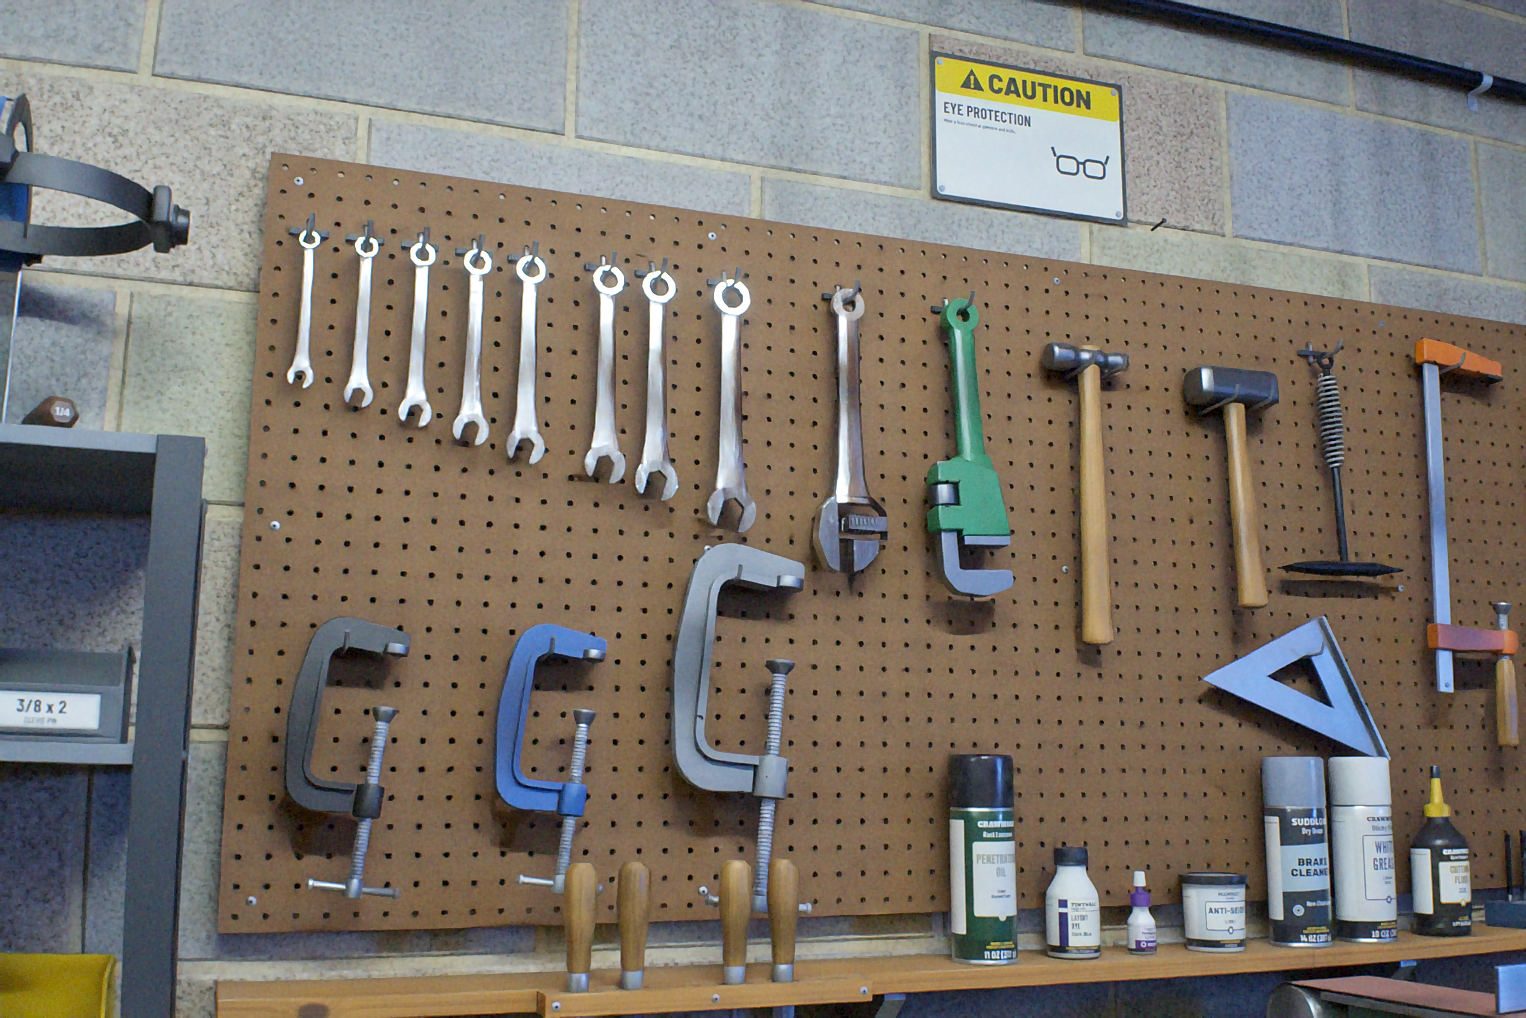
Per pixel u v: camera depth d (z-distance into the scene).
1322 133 1.910
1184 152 1.826
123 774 1.294
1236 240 1.835
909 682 1.546
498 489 1.429
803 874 1.470
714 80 1.617
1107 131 1.789
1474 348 1.905
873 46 1.696
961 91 1.725
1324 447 1.762
